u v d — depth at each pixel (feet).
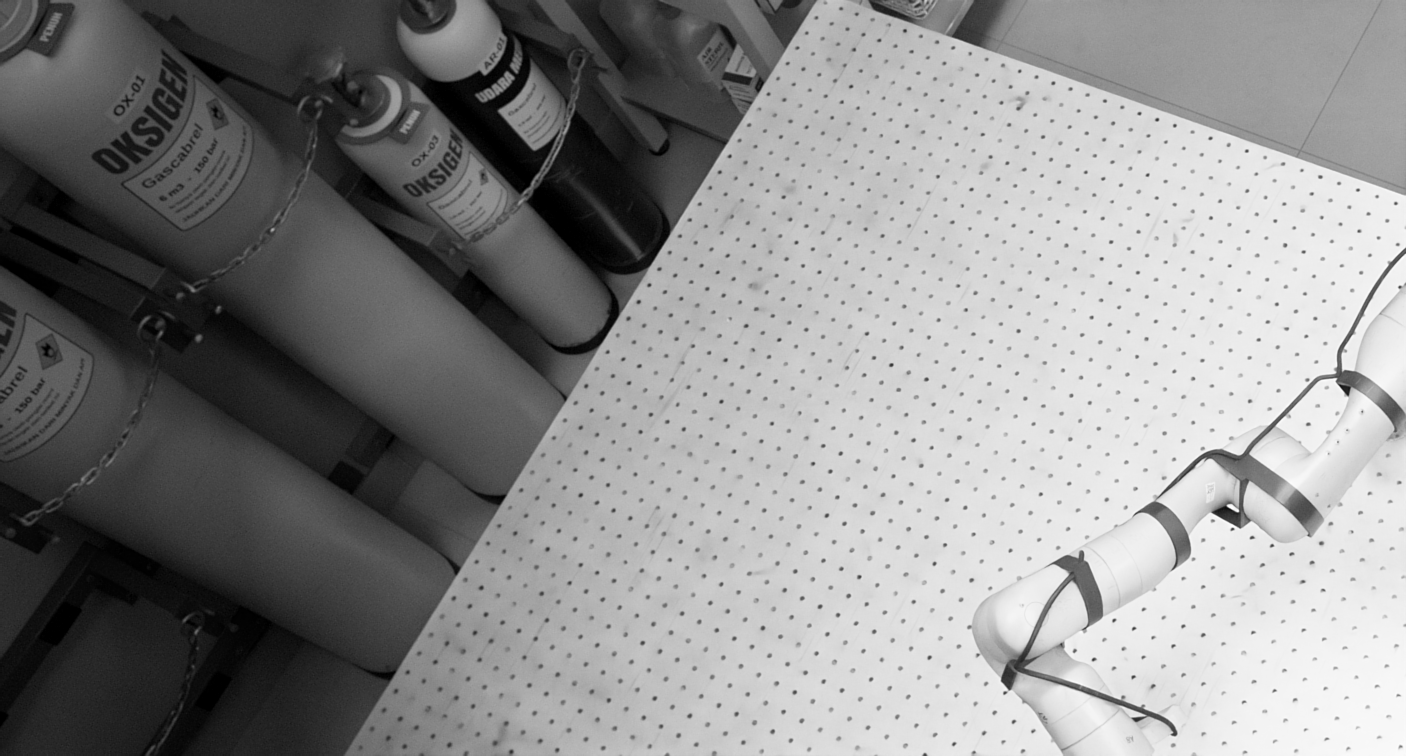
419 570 10.460
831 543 7.753
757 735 7.491
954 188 8.299
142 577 9.329
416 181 9.733
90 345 8.150
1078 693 6.086
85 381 8.069
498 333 11.553
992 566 7.605
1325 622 7.305
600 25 11.385
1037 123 8.358
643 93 11.335
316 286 8.987
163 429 8.525
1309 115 11.331
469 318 10.200
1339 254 7.887
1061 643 6.325
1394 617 7.270
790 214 8.380
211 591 10.313
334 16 9.629
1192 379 7.802
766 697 7.545
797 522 7.812
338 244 9.020
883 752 7.385
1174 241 8.031
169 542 8.901
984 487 7.741
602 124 11.705
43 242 8.630
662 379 8.166
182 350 8.331
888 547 7.707
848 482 7.845
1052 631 6.053
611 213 11.126
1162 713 6.265
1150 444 7.698
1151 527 6.348
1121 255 8.045
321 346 9.311
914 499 7.769
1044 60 11.773
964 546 7.657
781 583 7.721
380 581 10.117
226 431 8.988
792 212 8.383
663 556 7.849
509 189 10.393
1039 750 7.290
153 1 8.698
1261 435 6.574
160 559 9.072
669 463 8.008
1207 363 7.794
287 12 9.368
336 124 8.625
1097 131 8.295
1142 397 7.782
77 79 7.525
